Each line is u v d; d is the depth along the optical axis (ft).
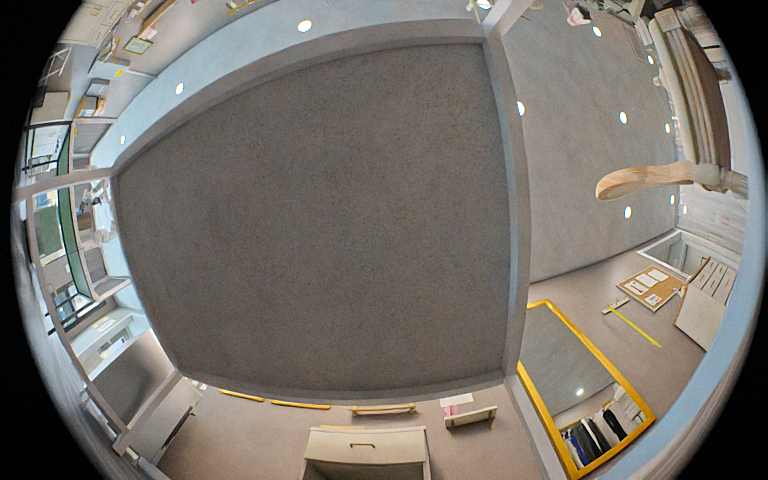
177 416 2.347
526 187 1.932
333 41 1.665
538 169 6.952
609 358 3.392
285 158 2.077
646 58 4.953
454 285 2.335
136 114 6.383
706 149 0.420
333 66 1.869
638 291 4.809
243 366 2.750
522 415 1.825
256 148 2.054
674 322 2.676
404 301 2.385
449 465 2.598
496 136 1.991
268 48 6.120
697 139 0.491
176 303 2.557
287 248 2.281
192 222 2.246
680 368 1.515
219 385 2.735
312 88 1.921
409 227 2.207
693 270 6.517
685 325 2.185
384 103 1.953
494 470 2.235
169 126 1.824
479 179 2.090
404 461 2.076
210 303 2.500
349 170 2.098
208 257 2.342
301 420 3.917
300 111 1.973
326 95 1.939
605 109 6.189
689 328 1.984
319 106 1.963
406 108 1.960
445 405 4.019
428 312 2.412
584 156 6.737
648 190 6.815
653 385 1.863
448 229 2.204
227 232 2.260
